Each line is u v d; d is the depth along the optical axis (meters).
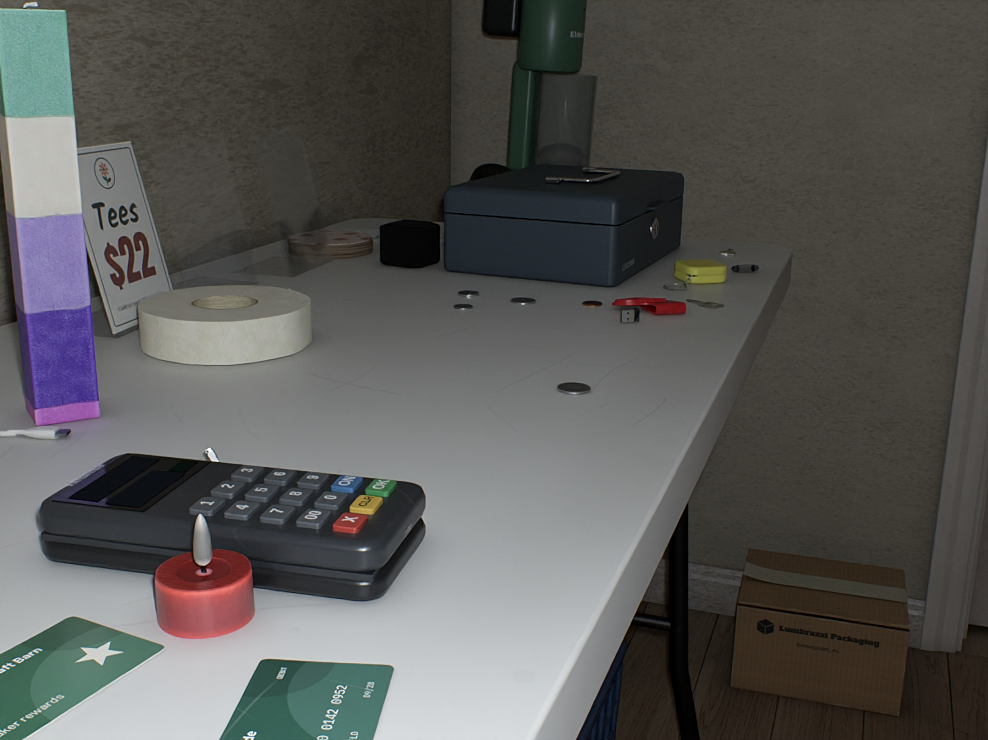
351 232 1.368
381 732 0.403
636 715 1.707
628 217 1.164
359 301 1.077
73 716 0.410
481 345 0.925
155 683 0.432
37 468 0.647
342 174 1.595
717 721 1.695
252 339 0.860
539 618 0.485
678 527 1.401
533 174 1.315
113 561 0.517
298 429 0.718
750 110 1.793
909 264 1.771
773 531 1.958
